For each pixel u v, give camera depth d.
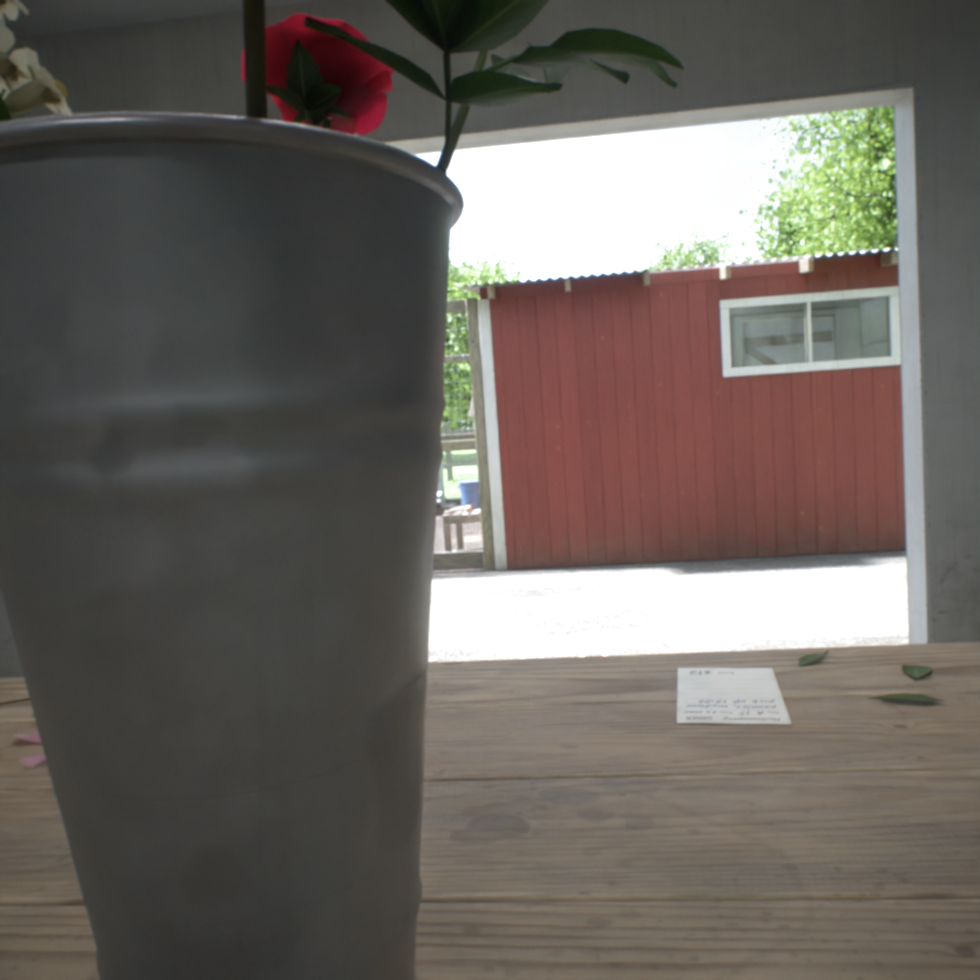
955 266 2.832
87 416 0.232
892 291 5.913
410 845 0.314
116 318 0.227
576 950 0.376
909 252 2.899
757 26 2.828
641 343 6.133
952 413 2.874
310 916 0.275
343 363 0.254
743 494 6.154
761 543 6.171
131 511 0.238
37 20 2.968
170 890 0.264
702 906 0.402
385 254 0.262
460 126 0.326
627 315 6.125
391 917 0.303
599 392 6.193
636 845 0.463
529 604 5.146
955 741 0.573
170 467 0.236
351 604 0.269
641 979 0.353
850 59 2.808
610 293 6.126
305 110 0.417
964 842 0.444
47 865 0.486
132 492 0.236
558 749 0.606
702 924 0.388
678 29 2.854
